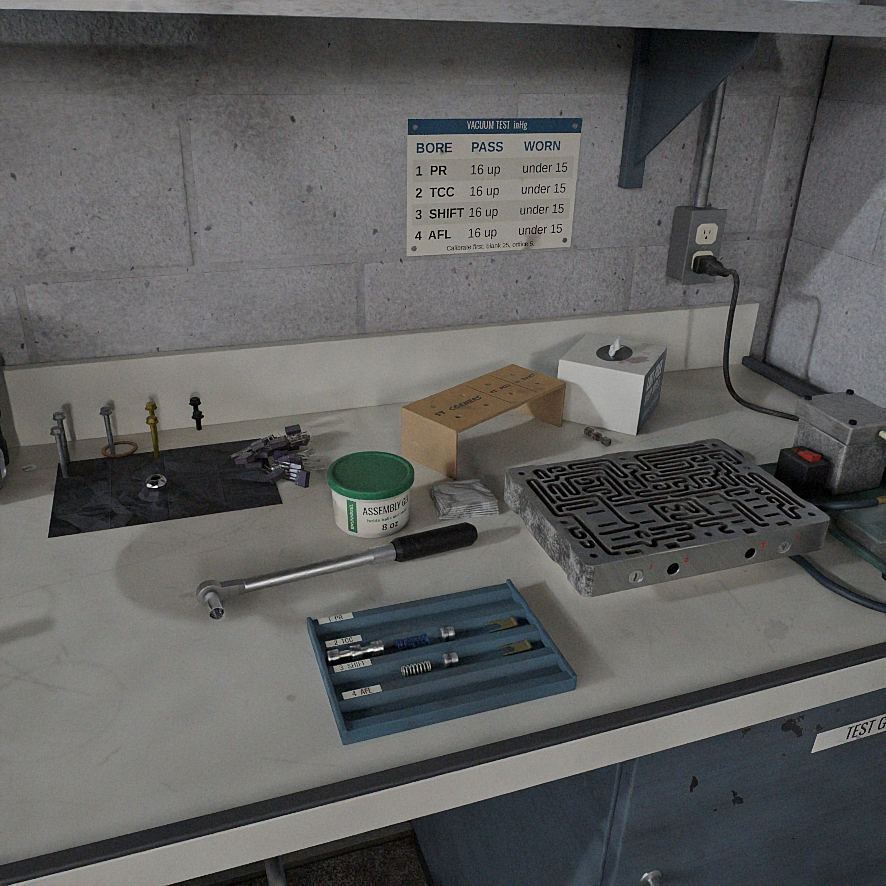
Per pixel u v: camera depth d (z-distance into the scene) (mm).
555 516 762
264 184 989
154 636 704
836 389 1227
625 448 1046
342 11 705
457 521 881
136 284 992
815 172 1210
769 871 825
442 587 777
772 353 1347
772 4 830
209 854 540
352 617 714
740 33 892
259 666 675
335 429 1074
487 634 699
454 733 616
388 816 581
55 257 949
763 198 1231
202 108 930
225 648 693
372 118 997
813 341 1257
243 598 754
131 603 743
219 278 1021
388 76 982
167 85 912
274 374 1075
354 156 1009
